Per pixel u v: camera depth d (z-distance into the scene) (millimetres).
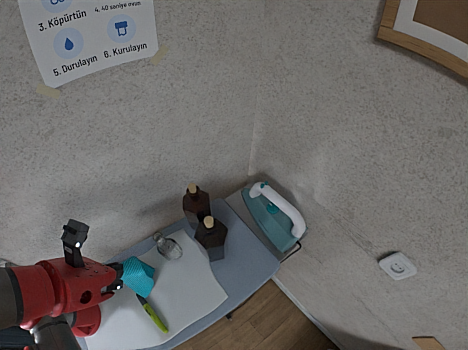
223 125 462
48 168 210
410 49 120
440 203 162
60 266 132
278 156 518
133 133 307
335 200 395
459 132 109
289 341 757
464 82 78
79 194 287
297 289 834
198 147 454
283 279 943
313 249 560
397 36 125
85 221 331
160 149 377
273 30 307
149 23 194
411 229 226
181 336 282
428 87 130
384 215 281
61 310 94
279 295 1004
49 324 129
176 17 213
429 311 177
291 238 421
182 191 522
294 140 434
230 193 738
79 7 112
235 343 769
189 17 225
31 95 134
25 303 57
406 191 222
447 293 139
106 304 306
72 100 190
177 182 483
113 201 365
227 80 373
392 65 164
